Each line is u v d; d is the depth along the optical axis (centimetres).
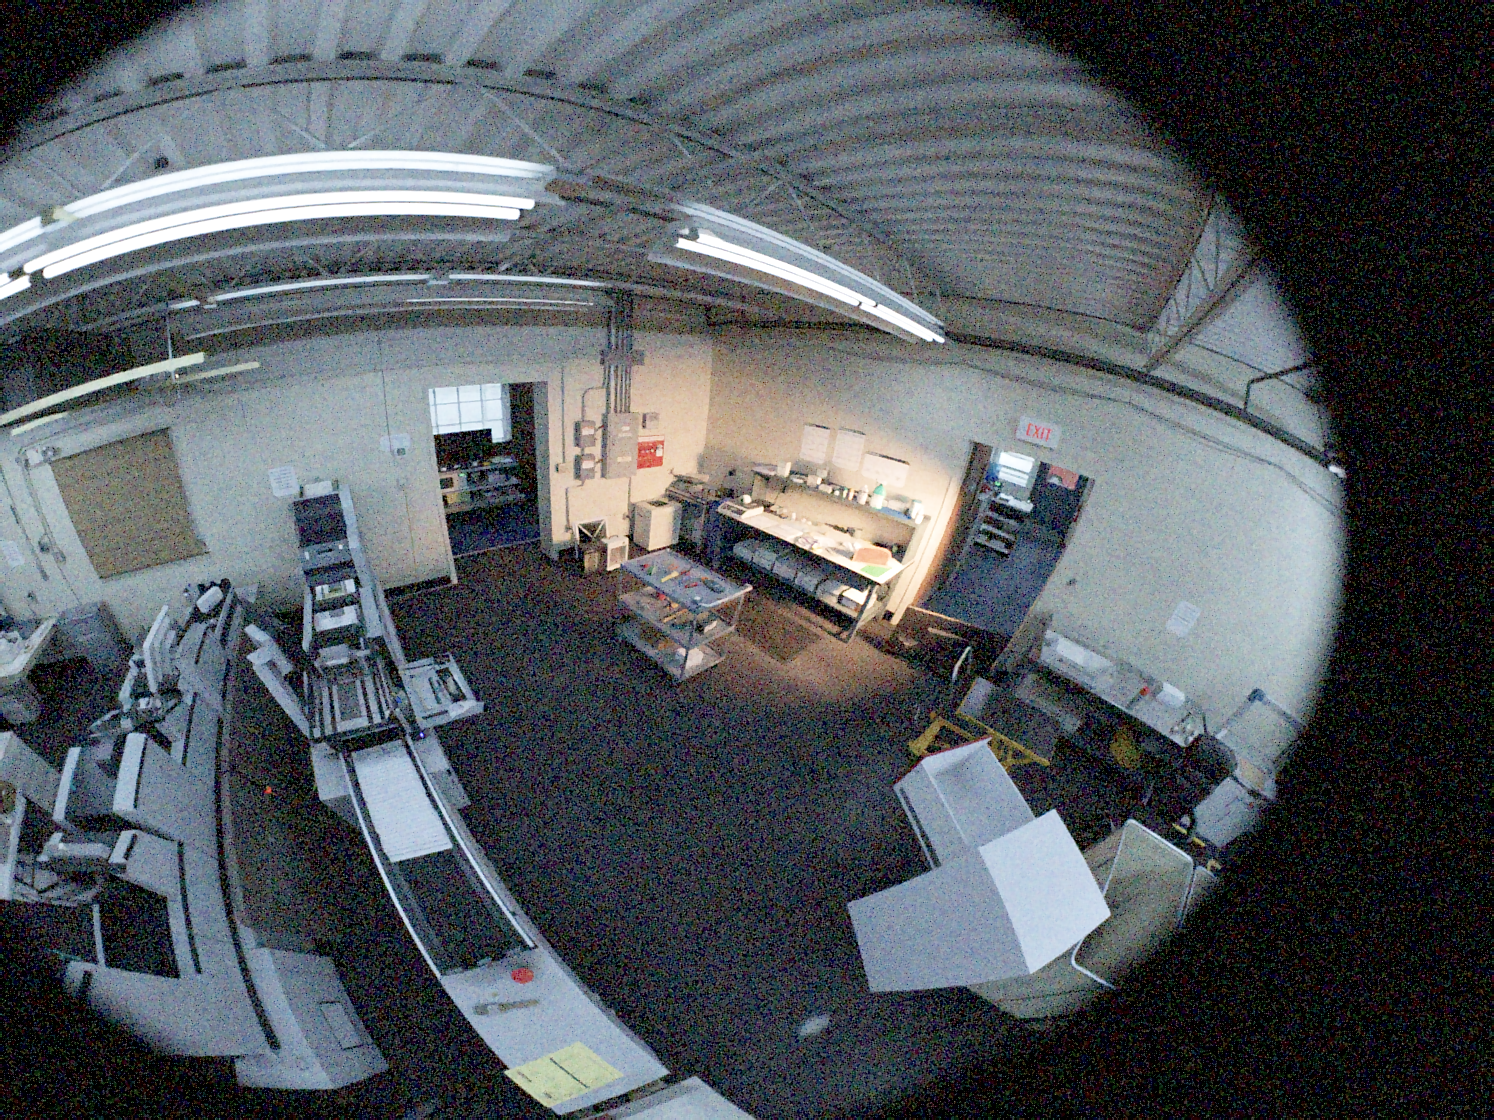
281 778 163.8
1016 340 183.0
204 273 151.7
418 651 316.6
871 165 78.8
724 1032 58.1
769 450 423.9
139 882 42.2
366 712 141.5
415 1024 58.5
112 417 187.2
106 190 23.6
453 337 308.9
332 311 180.4
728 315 404.7
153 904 42.1
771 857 152.7
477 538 522.7
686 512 533.6
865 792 182.0
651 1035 61.0
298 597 338.6
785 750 222.8
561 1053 38.8
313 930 84.2
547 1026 50.2
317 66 28.1
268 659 123.7
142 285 128.9
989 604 355.4
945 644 260.2
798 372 361.6
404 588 392.2
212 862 80.1
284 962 57.6
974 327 206.7
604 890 142.2
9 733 71.6
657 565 297.7
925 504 292.9
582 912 129.9
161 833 68.4
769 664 303.0
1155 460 117.8
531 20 27.5
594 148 94.6
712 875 146.9
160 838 65.2
